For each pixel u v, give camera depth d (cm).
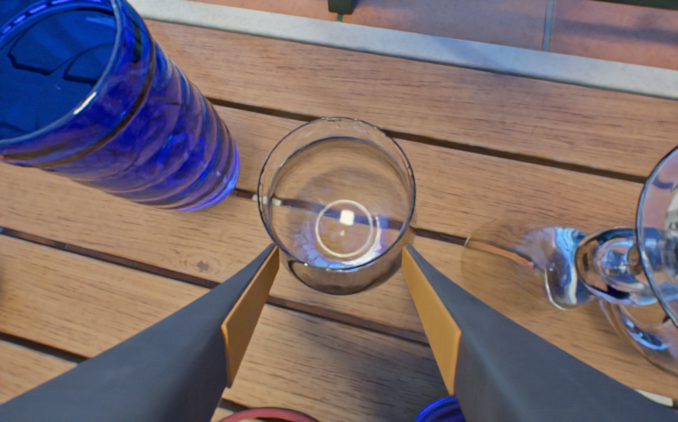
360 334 21.2
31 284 23.7
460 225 22.4
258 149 24.9
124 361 6.3
